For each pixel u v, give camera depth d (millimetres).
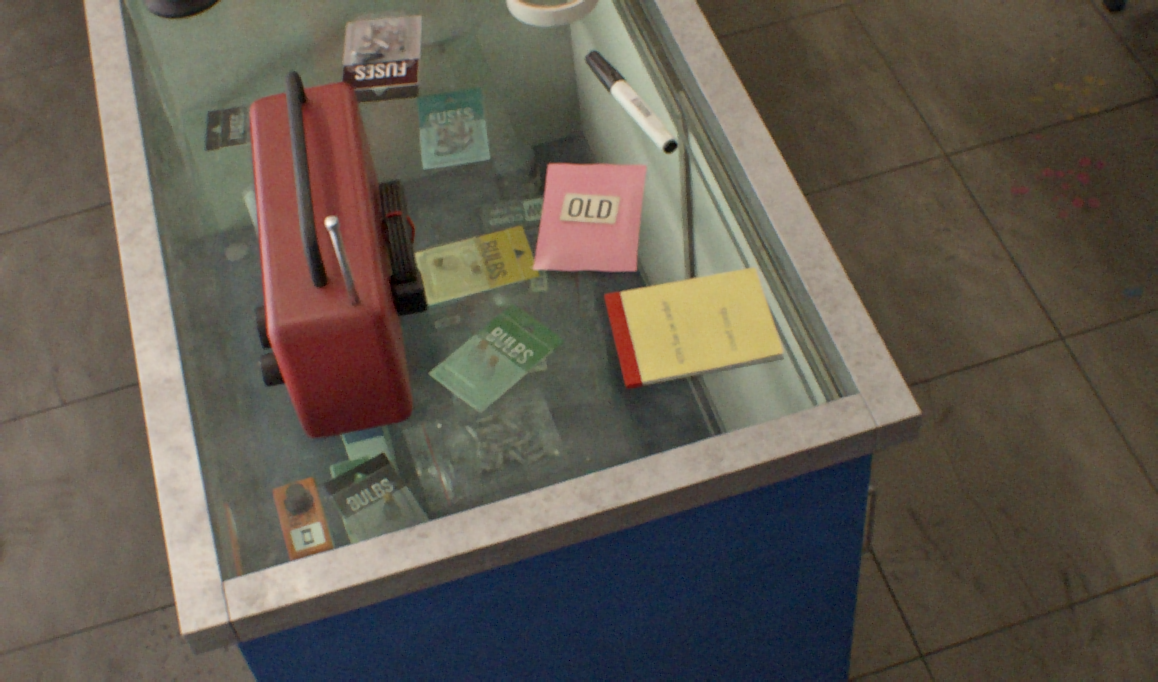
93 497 2325
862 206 2551
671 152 1362
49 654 2167
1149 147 2580
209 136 1751
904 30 2801
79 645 2172
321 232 1158
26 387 2466
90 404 2434
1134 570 2106
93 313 2549
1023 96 2676
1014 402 2292
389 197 1256
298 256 1146
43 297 2581
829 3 2860
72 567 2252
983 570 2128
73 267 2617
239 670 2130
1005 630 2071
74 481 2346
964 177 2572
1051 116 2641
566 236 1301
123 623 2189
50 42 2986
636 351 1232
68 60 2948
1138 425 2249
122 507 2310
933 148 2617
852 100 2701
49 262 2629
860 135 2649
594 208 1315
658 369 1220
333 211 1170
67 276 2605
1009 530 2163
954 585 2119
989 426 2271
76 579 2239
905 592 2119
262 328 1183
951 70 2729
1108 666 2024
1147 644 2038
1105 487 2190
